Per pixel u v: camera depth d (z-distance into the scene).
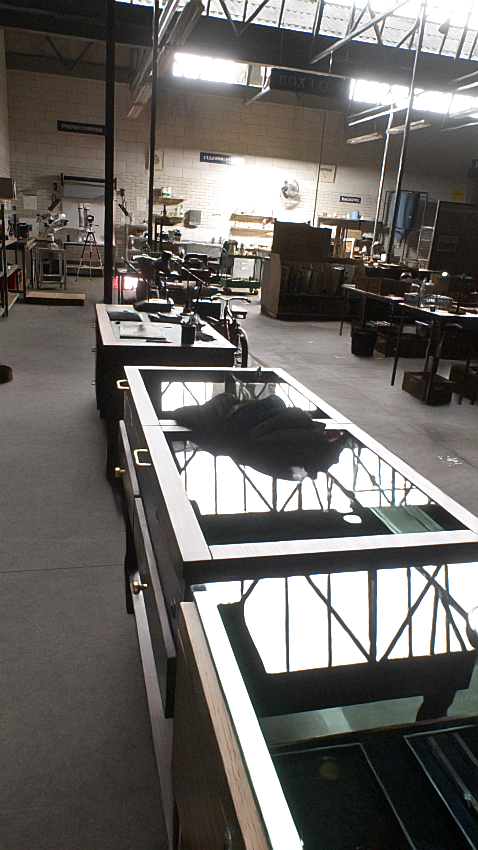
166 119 13.940
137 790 1.528
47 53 12.803
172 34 7.181
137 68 11.816
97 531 2.771
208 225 14.945
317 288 9.741
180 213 14.575
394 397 5.485
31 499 3.028
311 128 14.779
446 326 8.427
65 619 2.154
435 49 11.866
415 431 4.562
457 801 0.817
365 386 5.803
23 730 1.679
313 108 14.637
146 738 1.685
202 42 9.712
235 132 14.392
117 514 2.943
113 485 3.257
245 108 14.271
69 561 2.515
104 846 1.385
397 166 15.601
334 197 15.472
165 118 13.928
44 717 1.728
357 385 5.818
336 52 10.153
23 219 13.369
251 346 7.312
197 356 3.238
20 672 1.890
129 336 3.280
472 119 15.502
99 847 1.381
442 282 7.587
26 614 2.164
